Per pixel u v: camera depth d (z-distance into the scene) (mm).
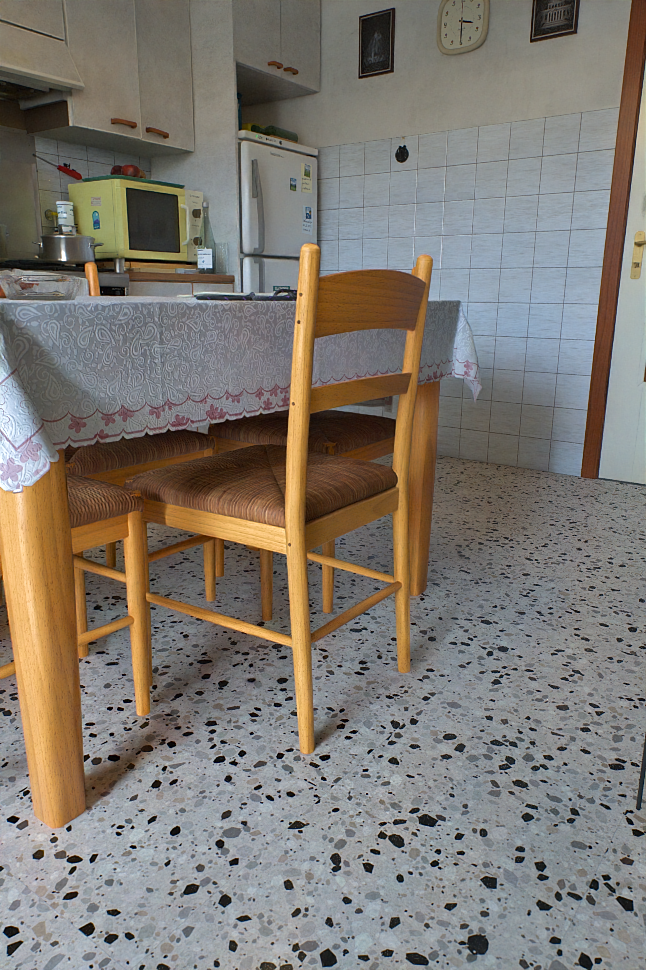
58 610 1028
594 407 3153
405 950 907
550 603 1920
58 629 1034
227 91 3214
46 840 1080
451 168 3331
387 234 3590
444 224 3403
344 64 3557
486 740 1329
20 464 865
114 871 1024
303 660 1242
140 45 3069
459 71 3231
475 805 1161
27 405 865
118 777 1219
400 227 3540
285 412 2068
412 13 3307
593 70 2915
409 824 1118
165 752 1285
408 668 1560
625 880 1019
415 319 1368
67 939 918
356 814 1138
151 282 3019
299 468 1163
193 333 1112
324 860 1046
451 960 894
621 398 3096
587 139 2969
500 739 1333
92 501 1228
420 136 3389
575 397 3200
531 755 1288
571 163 3023
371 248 3657
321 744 1312
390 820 1126
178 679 1525
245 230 3348
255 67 3275
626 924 949
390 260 3607
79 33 2840
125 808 1147
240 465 1444
